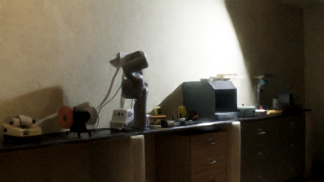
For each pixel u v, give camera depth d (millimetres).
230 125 3878
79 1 3225
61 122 2890
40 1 2981
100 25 3371
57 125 3081
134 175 3001
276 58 5370
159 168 3753
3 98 2778
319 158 5829
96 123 3337
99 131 3149
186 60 4109
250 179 4133
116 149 3090
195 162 3565
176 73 4006
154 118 3471
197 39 4231
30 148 2438
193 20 4190
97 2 3349
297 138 4868
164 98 3888
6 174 2782
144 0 3716
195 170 3565
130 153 2996
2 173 2761
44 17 3006
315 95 5867
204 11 4316
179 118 3987
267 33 5215
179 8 4044
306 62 5949
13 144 2468
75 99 3198
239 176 3945
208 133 3707
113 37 3466
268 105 5215
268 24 5237
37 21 2966
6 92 2794
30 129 2573
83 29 3253
